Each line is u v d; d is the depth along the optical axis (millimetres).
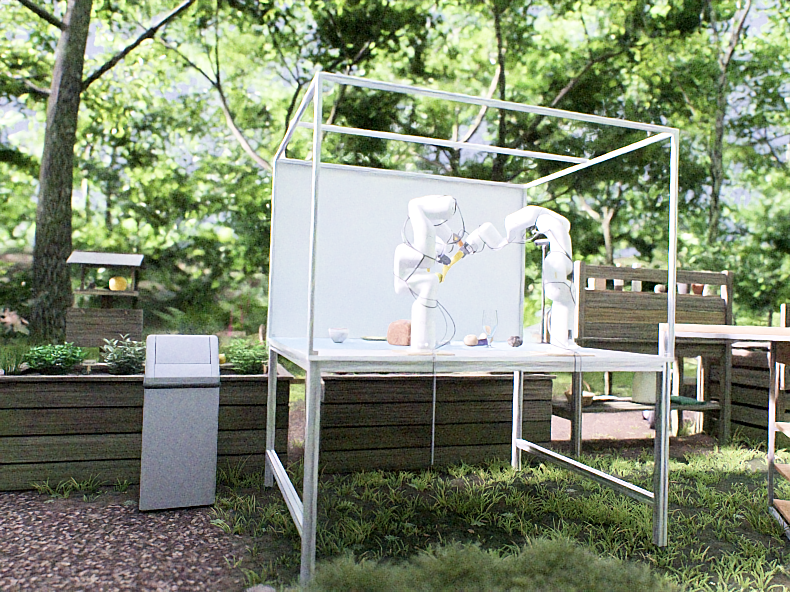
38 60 13115
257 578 2106
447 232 2568
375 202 3521
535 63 18529
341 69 16102
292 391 6816
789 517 2871
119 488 3204
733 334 2827
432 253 2290
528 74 18356
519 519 2913
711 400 5248
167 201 13712
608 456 4310
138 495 3100
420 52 13662
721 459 4323
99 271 14160
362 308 3488
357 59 13282
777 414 4585
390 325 2844
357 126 15903
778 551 2605
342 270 3453
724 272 4757
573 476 3730
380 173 3533
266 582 2101
